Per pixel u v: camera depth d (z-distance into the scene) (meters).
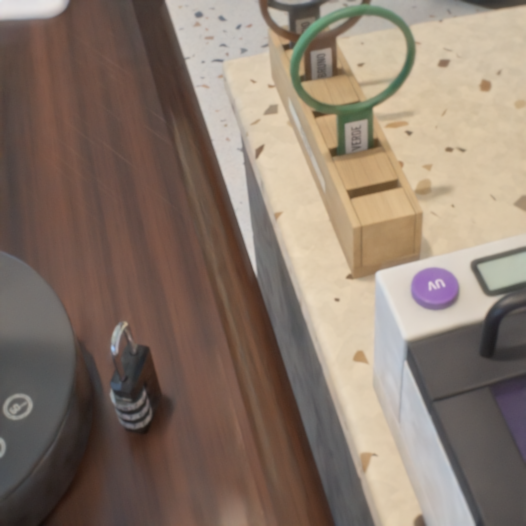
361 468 0.419
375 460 0.414
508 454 0.320
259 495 0.396
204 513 0.393
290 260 0.496
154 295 0.470
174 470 0.407
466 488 0.316
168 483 0.403
